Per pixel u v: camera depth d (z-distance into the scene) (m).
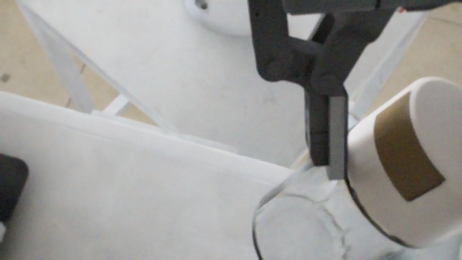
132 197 0.475
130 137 0.504
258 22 0.188
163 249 0.461
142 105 0.715
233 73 0.725
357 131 0.235
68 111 0.511
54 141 0.489
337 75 0.198
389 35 0.753
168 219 0.470
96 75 1.457
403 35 0.755
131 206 0.472
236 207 0.475
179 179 0.482
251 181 0.484
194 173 0.484
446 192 0.201
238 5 0.700
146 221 0.468
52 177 0.478
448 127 0.214
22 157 0.483
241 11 0.707
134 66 0.723
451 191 0.200
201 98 0.711
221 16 0.716
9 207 0.449
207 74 0.723
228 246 0.464
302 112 0.710
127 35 0.738
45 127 0.494
